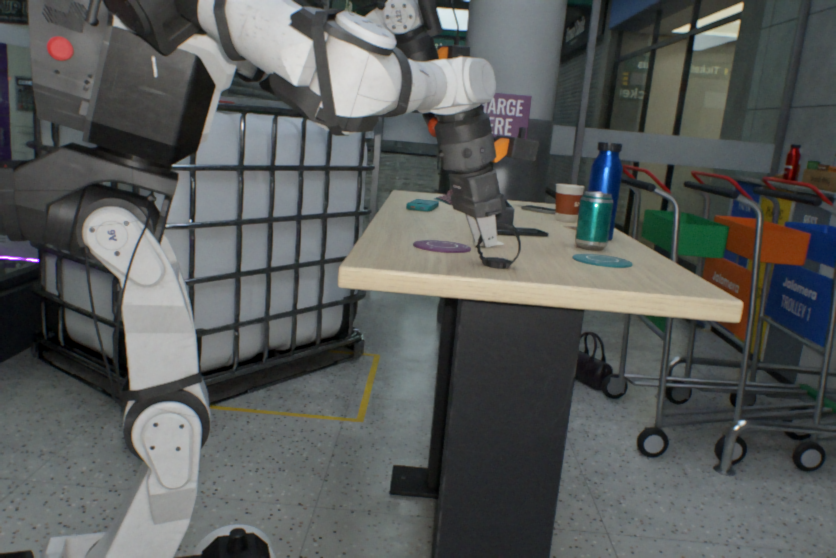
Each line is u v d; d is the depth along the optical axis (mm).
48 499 2049
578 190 1830
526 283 1055
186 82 1033
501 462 1291
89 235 1070
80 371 3021
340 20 807
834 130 4186
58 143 2798
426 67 936
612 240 1583
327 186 3068
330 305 3219
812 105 4458
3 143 4370
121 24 977
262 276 2892
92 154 1079
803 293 2780
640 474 2523
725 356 4069
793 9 4813
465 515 1317
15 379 2878
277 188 2864
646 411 3125
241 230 2734
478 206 1081
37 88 995
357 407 2895
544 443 1281
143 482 1224
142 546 1250
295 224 2986
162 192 1109
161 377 1190
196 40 1006
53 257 2941
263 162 2777
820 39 4433
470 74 984
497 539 1326
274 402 2873
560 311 1226
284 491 2203
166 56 1012
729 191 2520
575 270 1184
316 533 1996
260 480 2257
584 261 1260
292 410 2811
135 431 1160
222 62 1039
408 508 2168
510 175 3855
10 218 1056
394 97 861
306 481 2275
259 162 2761
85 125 1026
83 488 2122
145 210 1128
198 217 2579
